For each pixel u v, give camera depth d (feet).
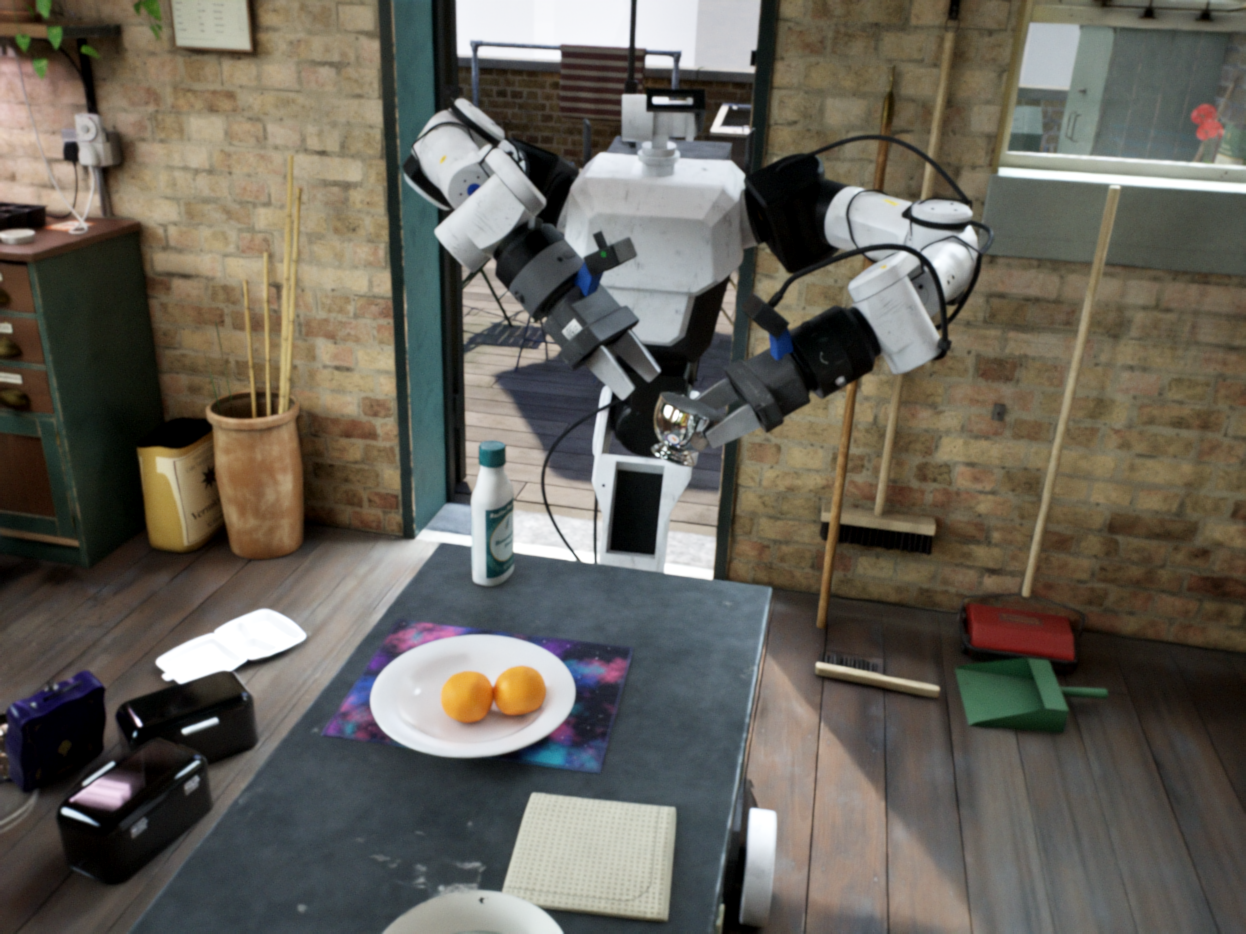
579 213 5.326
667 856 3.394
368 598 9.670
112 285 9.784
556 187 5.462
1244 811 7.529
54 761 7.241
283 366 9.693
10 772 7.188
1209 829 7.339
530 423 13.712
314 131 9.341
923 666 9.021
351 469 10.597
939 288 3.810
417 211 9.780
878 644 9.302
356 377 10.195
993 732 8.234
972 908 6.613
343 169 9.419
